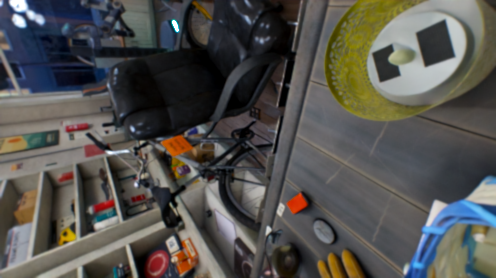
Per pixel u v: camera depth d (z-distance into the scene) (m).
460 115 0.205
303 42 0.326
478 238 0.215
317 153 0.351
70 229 1.619
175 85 1.106
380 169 0.274
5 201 1.843
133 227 1.762
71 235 1.586
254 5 0.857
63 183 2.300
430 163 0.231
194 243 1.379
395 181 0.263
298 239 0.436
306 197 0.379
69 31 1.989
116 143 3.141
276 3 1.367
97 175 2.479
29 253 1.424
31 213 1.774
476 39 0.181
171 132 0.980
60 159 2.696
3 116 3.235
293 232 0.444
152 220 1.853
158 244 1.763
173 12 2.840
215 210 1.681
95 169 2.435
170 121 0.955
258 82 1.020
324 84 0.313
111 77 1.012
